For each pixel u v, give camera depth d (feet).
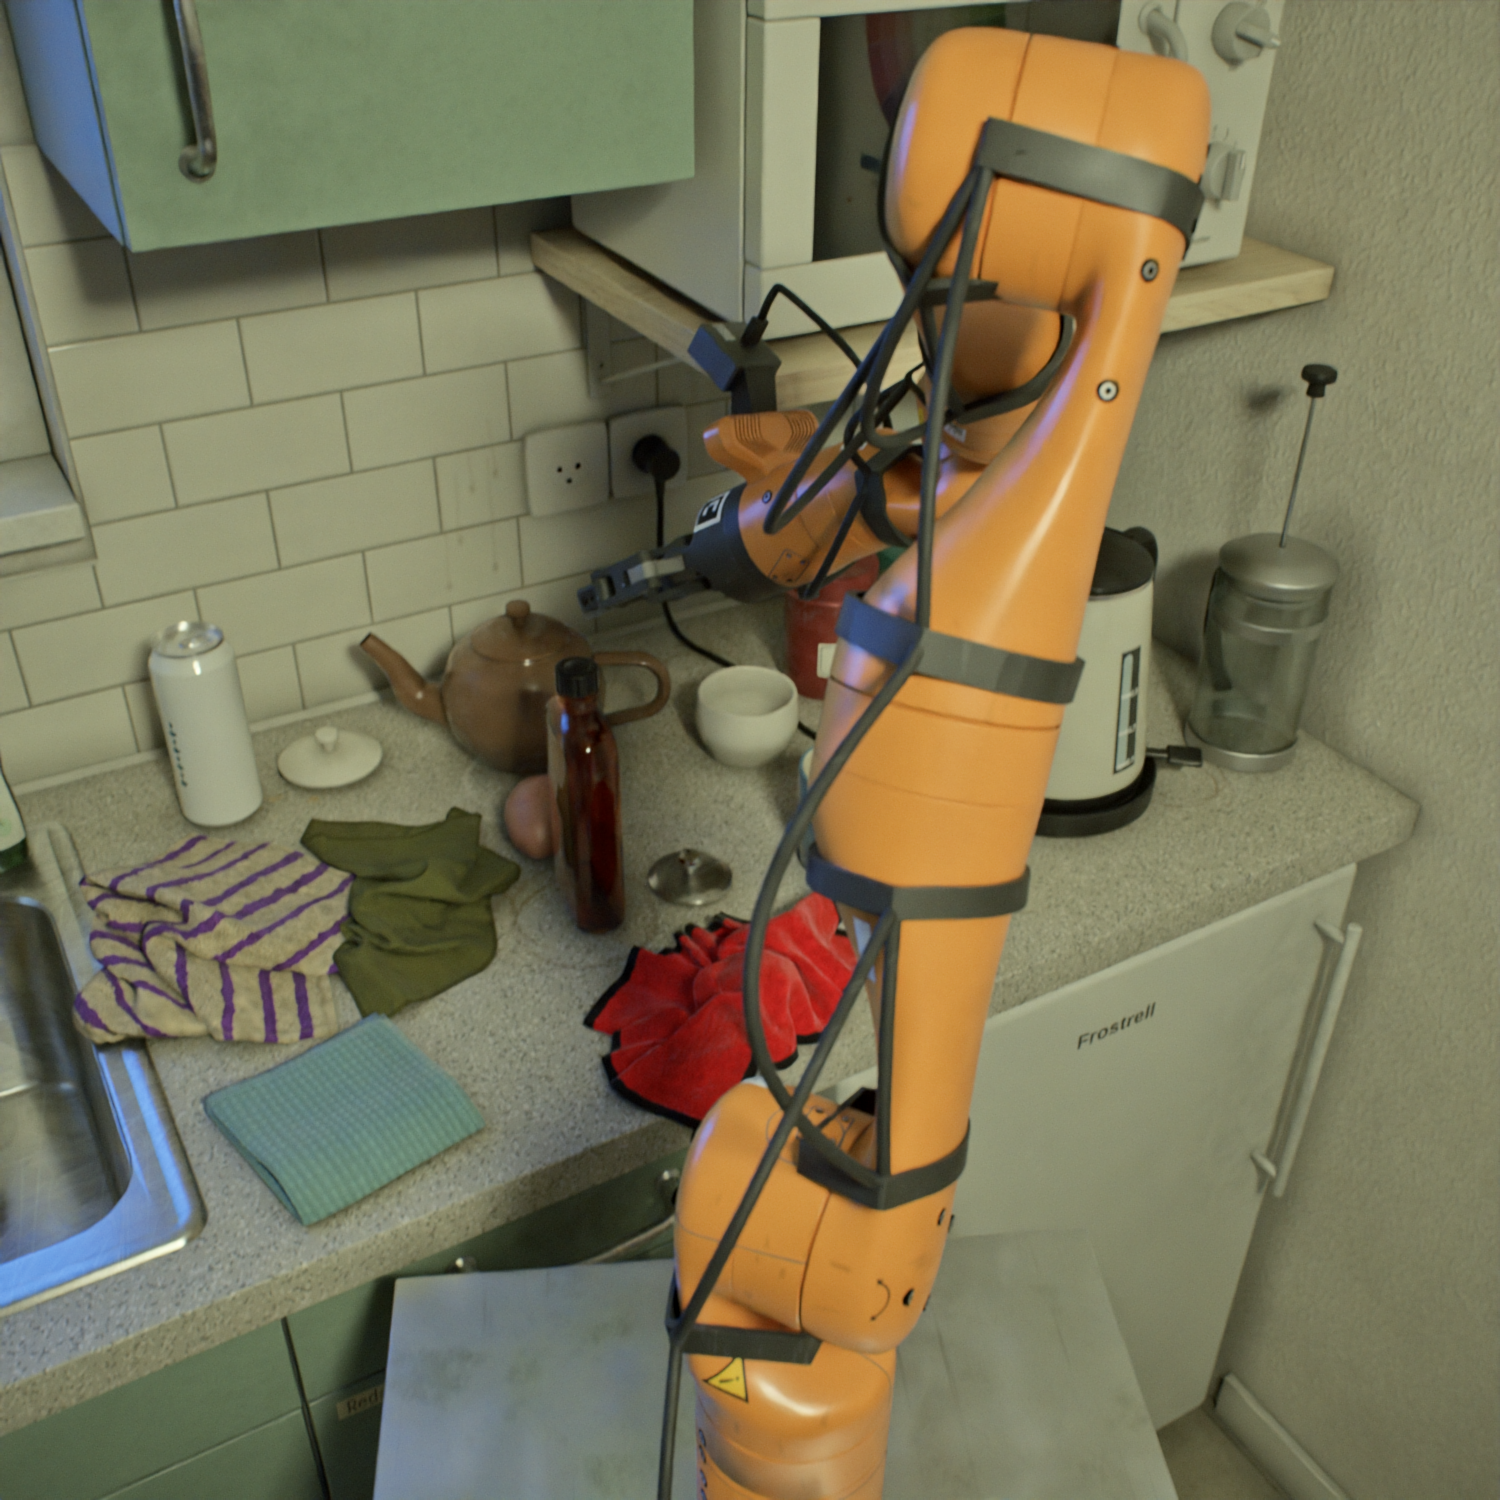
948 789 1.876
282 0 2.863
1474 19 3.681
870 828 1.910
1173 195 1.730
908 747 1.875
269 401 4.268
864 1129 2.115
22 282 3.854
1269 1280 5.659
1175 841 4.298
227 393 4.199
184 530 4.324
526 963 3.855
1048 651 1.876
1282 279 4.126
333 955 3.802
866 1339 2.033
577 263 4.171
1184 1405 5.900
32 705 4.350
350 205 3.105
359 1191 3.222
